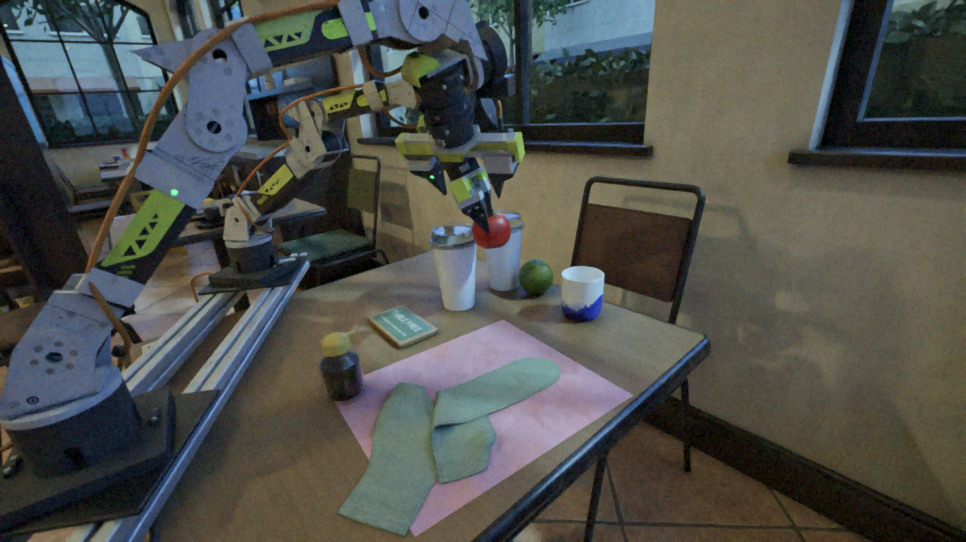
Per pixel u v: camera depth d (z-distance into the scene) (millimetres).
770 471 1215
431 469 466
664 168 1209
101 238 376
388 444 503
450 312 823
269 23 393
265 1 3035
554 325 750
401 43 491
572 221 1516
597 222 1219
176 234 410
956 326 854
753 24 959
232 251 908
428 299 886
